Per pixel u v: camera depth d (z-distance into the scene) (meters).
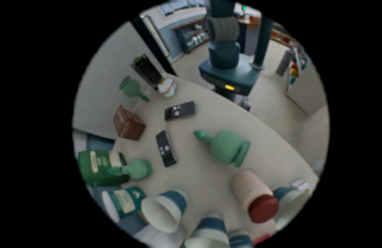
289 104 0.914
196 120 0.209
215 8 0.079
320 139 0.532
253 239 0.068
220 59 0.271
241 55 0.329
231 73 0.302
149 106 0.269
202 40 1.774
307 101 0.620
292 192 0.058
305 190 0.057
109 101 0.241
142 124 0.228
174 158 0.182
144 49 0.231
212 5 0.069
